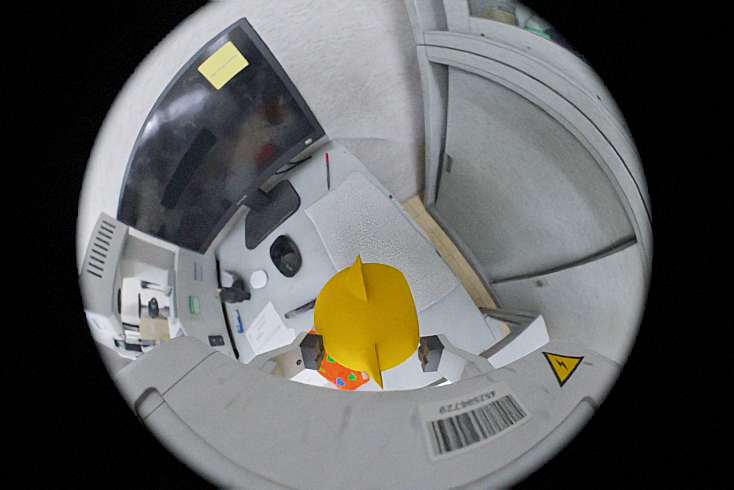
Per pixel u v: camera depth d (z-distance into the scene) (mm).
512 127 181
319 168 382
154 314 147
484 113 219
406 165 713
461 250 779
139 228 121
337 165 365
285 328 277
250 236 372
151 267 178
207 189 221
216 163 199
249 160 241
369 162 595
